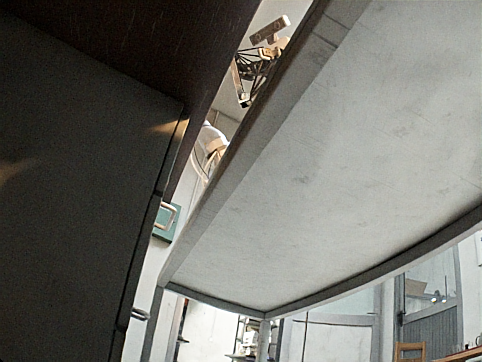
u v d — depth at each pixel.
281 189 0.503
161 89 0.602
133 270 0.416
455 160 0.415
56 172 0.420
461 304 2.107
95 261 0.387
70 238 0.383
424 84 0.338
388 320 2.800
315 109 0.383
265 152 0.446
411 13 0.285
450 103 0.350
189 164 3.140
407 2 0.278
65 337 0.297
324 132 0.407
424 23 0.289
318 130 0.405
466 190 0.460
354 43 0.317
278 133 0.418
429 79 0.332
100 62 0.567
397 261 0.625
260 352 0.998
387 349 2.599
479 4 0.262
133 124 0.541
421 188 0.465
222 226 0.621
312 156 0.440
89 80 0.535
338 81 0.351
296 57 0.300
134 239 0.439
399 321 2.711
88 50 0.553
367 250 0.627
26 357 0.238
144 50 0.542
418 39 0.302
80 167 0.448
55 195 0.401
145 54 0.548
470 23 0.278
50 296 0.317
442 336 2.161
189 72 0.566
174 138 0.574
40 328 0.280
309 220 0.560
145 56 0.551
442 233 0.542
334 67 0.340
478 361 1.650
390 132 0.393
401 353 2.460
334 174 0.462
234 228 0.619
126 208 0.458
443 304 2.333
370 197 0.493
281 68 0.332
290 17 2.774
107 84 0.552
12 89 0.431
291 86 0.323
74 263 0.367
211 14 0.483
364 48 0.319
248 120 0.397
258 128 0.370
